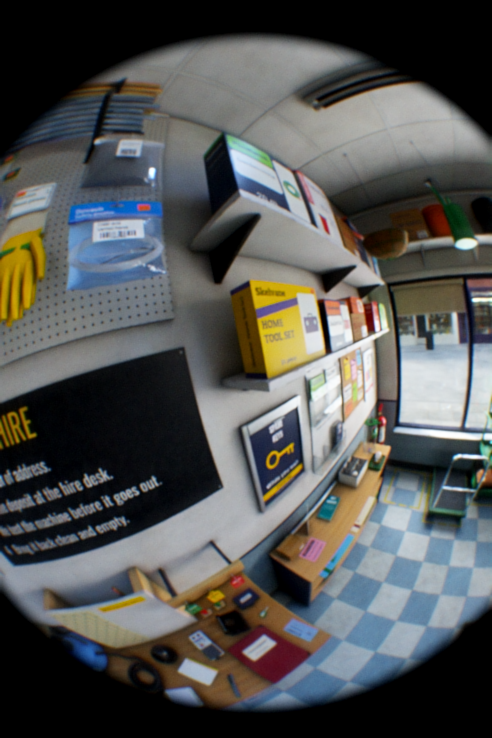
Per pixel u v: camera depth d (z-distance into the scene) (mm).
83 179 211
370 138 452
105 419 377
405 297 1547
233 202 329
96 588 210
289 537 825
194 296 544
